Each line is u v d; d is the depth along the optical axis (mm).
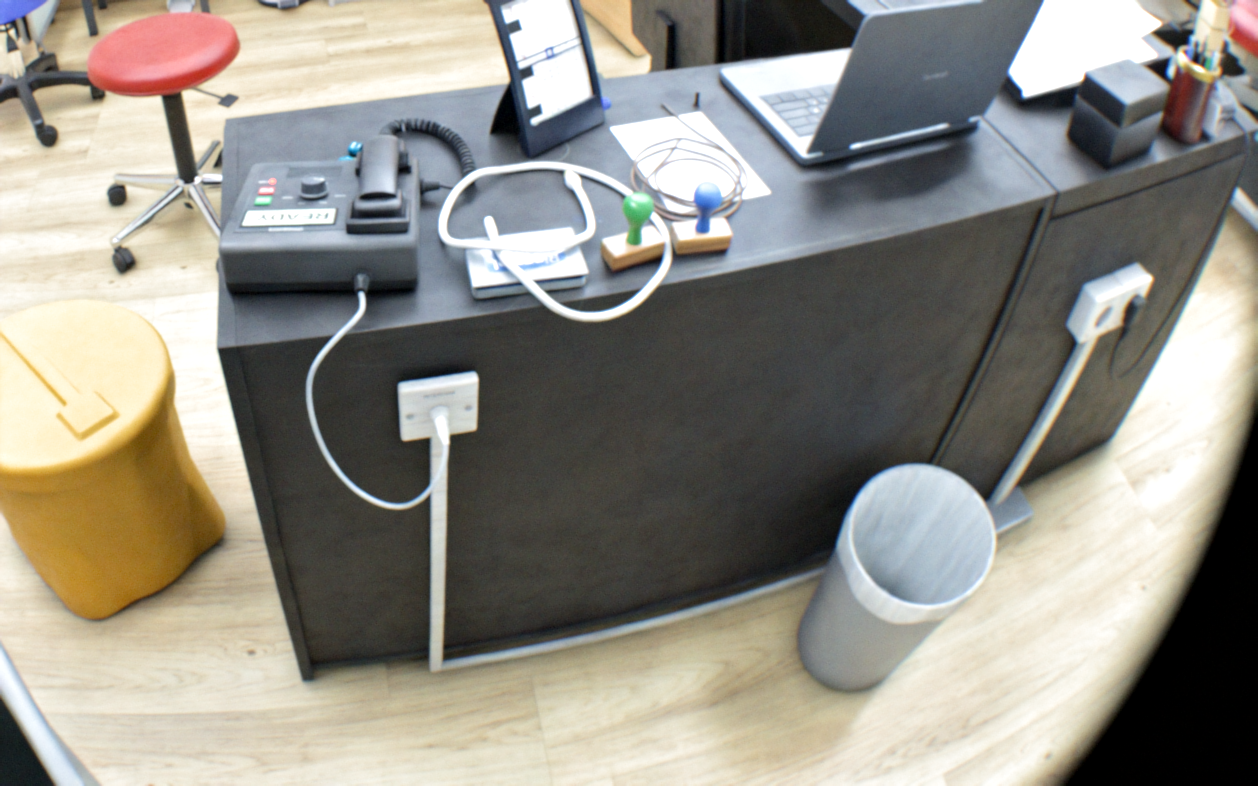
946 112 884
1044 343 922
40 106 2901
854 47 778
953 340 901
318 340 822
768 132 986
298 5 3306
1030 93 923
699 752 964
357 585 1060
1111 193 788
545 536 1024
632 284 813
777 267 803
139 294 2045
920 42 782
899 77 821
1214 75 713
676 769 951
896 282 838
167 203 2160
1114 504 1012
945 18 758
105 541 1254
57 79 2803
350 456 920
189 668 1238
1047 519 1061
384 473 938
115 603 1321
